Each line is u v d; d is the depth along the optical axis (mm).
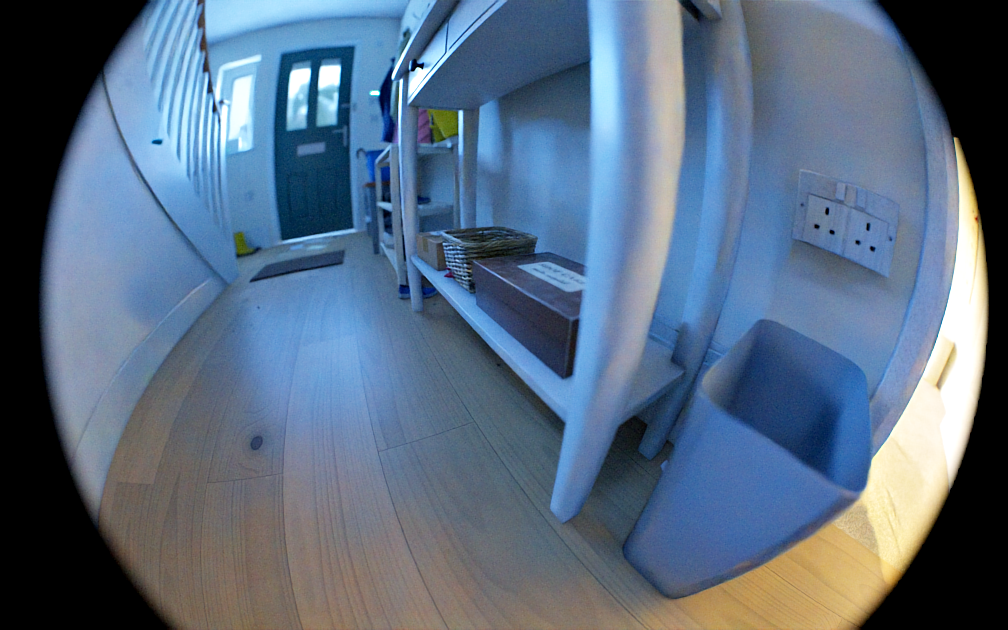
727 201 258
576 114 532
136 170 284
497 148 837
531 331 383
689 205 383
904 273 105
